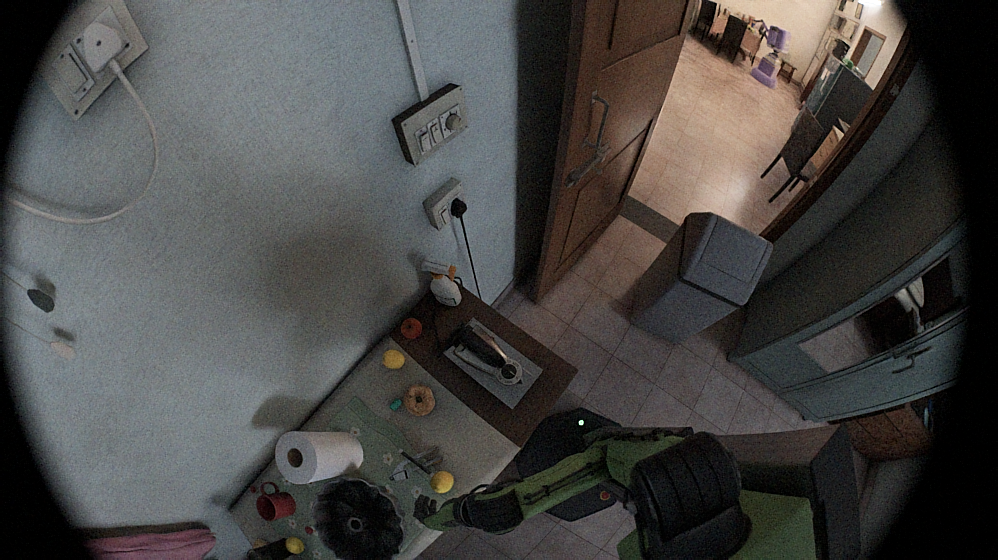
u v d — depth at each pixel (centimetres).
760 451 24.7
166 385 31.6
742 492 21.5
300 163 38.9
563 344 158.7
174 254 27.5
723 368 138.9
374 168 51.8
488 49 54.6
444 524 41.8
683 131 244.7
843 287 63.8
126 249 20.5
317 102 35.3
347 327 71.1
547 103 88.1
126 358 23.5
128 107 14.1
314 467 48.2
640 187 209.7
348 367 81.1
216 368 41.1
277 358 54.8
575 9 42.4
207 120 23.8
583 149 80.9
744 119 260.9
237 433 51.9
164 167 21.6
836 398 77.5
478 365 74.5
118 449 21.7
